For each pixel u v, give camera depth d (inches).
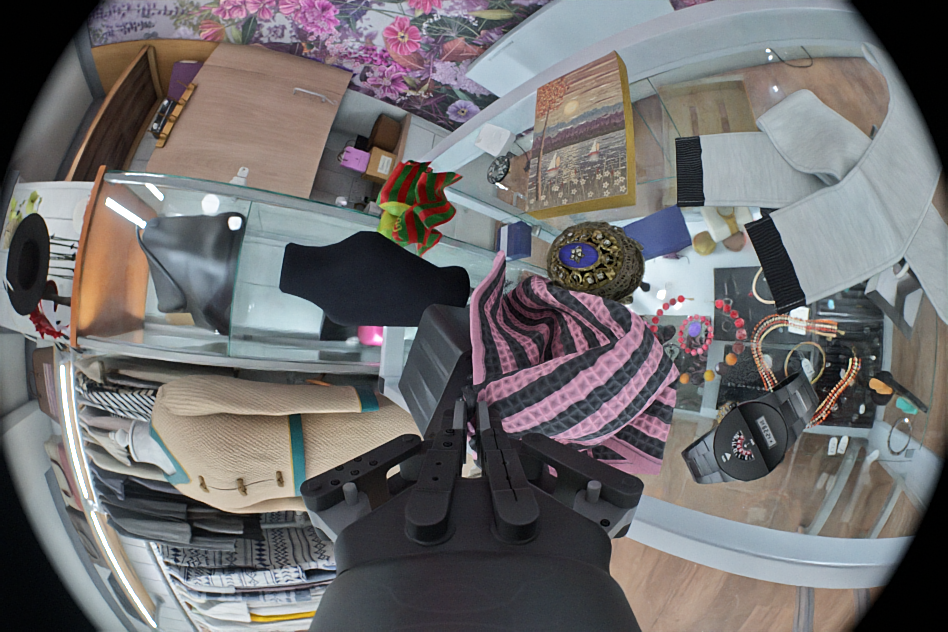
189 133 22.44
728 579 18.99
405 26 29.00
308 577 28.61
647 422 6.60
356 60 34.97
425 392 8.86
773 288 4.57
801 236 3.88
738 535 4.42
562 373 6.36
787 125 3.47
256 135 29.45
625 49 7.73
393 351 22.98
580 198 8.59
